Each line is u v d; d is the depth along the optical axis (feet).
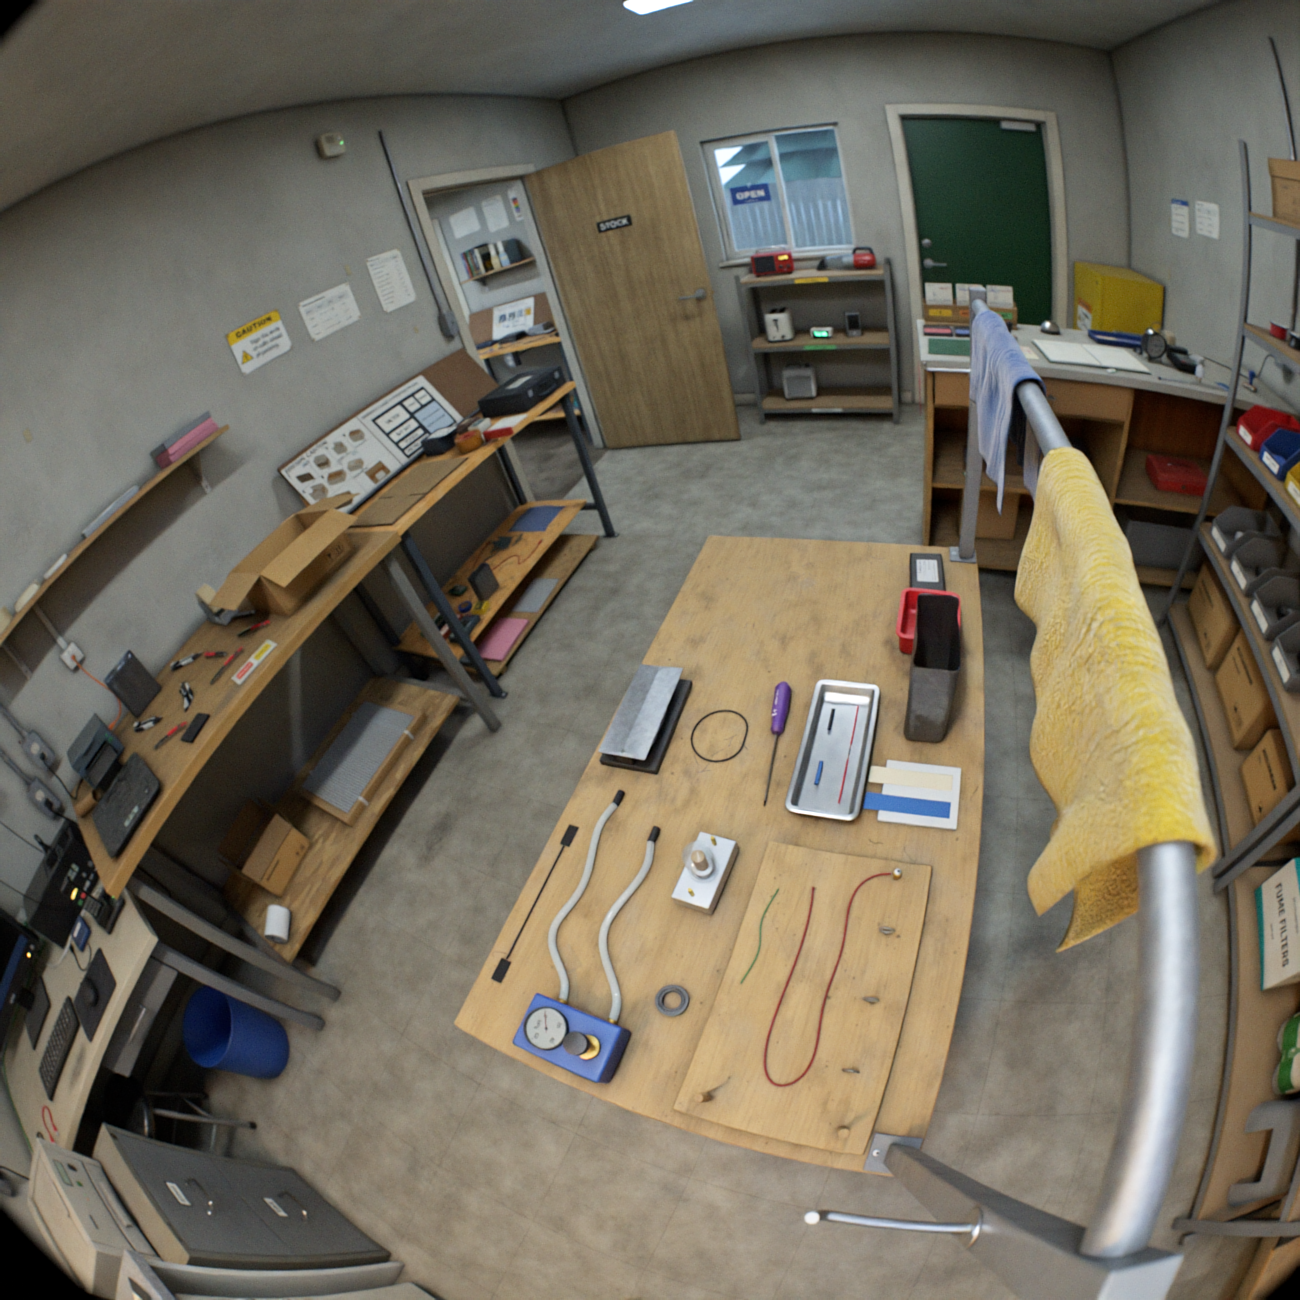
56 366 2.542
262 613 4.449
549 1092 3.465
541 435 14.600
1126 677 0.564
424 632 5.634
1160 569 5.745
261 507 5.364
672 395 11.177
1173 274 5.525
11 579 2.502
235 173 3.629
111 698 3.685
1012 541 6.835
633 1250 2.272
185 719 3.469
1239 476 4.681
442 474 6.064
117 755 3.282
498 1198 2.670
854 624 2.924
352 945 4.732
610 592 8.412
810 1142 1.194
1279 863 2.881
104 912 2.449
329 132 4.531
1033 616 1.109
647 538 9.324
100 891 2.630
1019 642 5.963
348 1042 3.853
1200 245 4.368
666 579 8.351
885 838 2.013
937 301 5.881
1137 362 4.346
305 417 5.723
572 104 8.615
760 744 2.496
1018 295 8.987
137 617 3.985
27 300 1.910
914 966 1.577
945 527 7.364
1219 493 4.863
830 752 2.366
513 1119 3.277
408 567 7.725
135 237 2.846
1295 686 2.644
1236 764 3.538
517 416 7.123
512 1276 2.032
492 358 14.394
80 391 2.907
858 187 8.527
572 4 3.936
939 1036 1.387
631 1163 2.914
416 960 4.561
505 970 1.882
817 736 2.445
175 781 2.915
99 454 3.305
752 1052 1.482
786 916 1.840
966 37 5.222
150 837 2.636
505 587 7.840
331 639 6.543
